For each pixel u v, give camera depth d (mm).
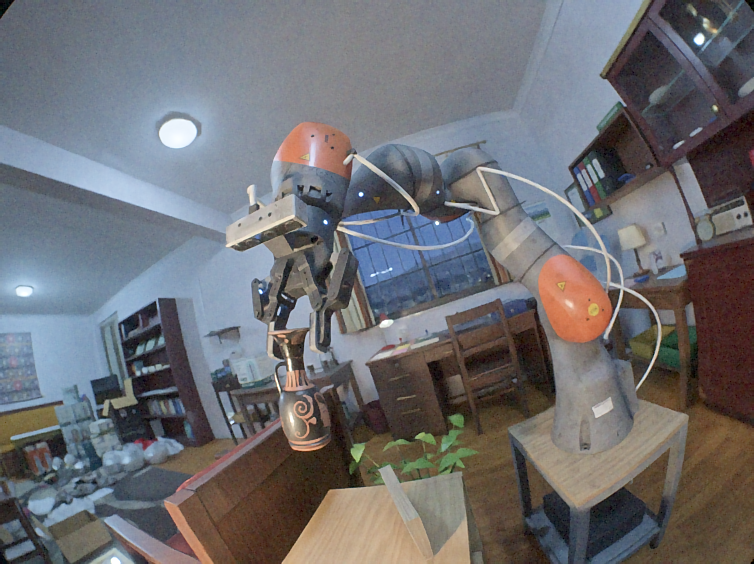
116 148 1171
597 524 383
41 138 602
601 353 494
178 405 2789
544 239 520
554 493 606
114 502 1036
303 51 1211
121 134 1099
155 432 2844
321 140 343
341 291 274
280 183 317
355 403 2555
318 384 2030
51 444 1539
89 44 407
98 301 3302
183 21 661
